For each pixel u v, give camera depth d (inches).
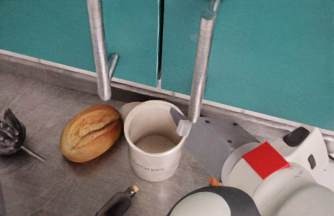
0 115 47.60
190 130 30.32
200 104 22.42
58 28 23.52
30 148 50.35
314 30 19.55
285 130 49.46
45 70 51.59
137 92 50.64
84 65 25.44
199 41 18.91
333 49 20.13
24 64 51.69
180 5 20.28
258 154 26.25
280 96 23.46
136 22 21.79
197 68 20.20
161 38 23.00
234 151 27.52
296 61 21.24
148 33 22.18
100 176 49.30
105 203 48.18
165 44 22.50
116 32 22.68
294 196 23.90
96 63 21.71
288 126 49.41
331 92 22.31
